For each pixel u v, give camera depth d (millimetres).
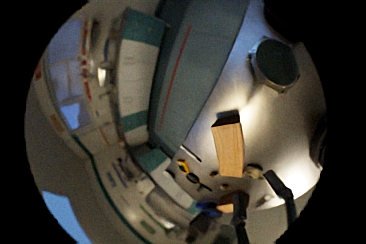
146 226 1061
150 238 802
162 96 1692
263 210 458
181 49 994
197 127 357
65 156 760
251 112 192
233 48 146
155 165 1990
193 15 545
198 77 1053
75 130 1152
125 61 906
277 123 135
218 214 349
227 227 733
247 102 191
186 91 1279
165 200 1783
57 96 487
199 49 840
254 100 173
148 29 711
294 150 88
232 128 180
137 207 1409
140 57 1031
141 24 580
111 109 1759
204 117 317
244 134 228
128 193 1612
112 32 614
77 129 1198
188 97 1300
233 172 211
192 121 1426
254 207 224
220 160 235
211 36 641
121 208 1217
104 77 876
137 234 800
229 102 232
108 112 1742
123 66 942
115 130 2267
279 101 114
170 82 1414
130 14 356
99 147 2012
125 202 1390
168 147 2273
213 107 277
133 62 1014
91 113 1324
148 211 1417
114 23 473
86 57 549
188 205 1392
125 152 2521
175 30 855
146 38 826
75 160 1133
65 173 540
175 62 1172
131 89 1347
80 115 1172
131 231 815
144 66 1213
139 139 2631
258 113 176
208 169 399
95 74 964
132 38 694
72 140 1091
